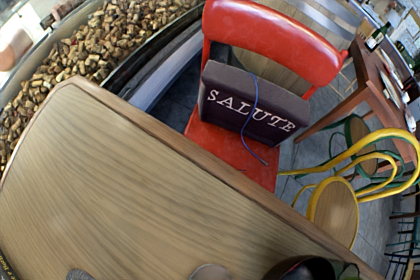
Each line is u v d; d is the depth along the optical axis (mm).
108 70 501
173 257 197
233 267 195
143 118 246
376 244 855
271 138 517
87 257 189
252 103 400
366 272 177
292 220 213
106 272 186
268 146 557
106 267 188
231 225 210
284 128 435
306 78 385
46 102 253
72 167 222
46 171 218
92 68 491
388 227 893
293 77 643
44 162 221
